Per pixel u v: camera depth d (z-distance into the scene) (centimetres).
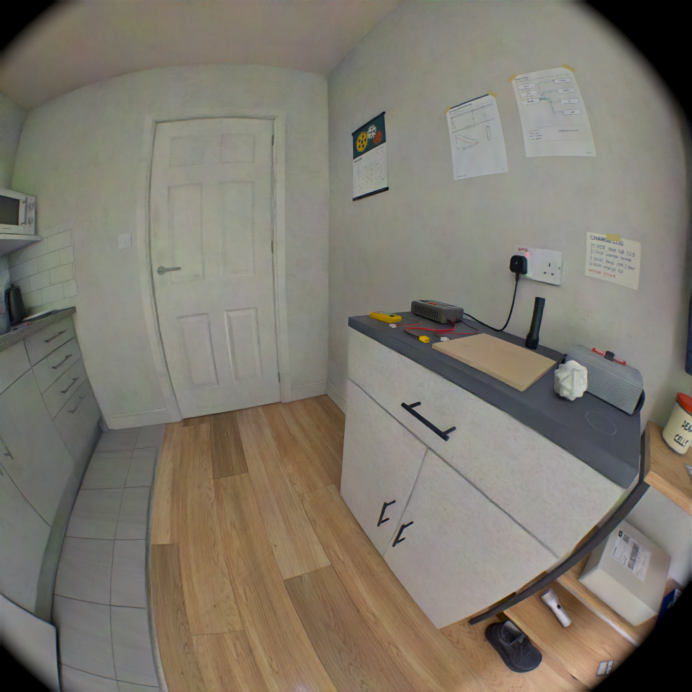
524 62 19.1
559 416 21.4
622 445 12.9
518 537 23.5
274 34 61.2
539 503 21.6
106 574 44.3
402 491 54.1
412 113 66.0
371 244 113.6
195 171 108.4
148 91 71.0
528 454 24.7
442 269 77.7
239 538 78.9
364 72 77.7
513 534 24.5
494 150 45.2
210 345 147.6
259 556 72.0
